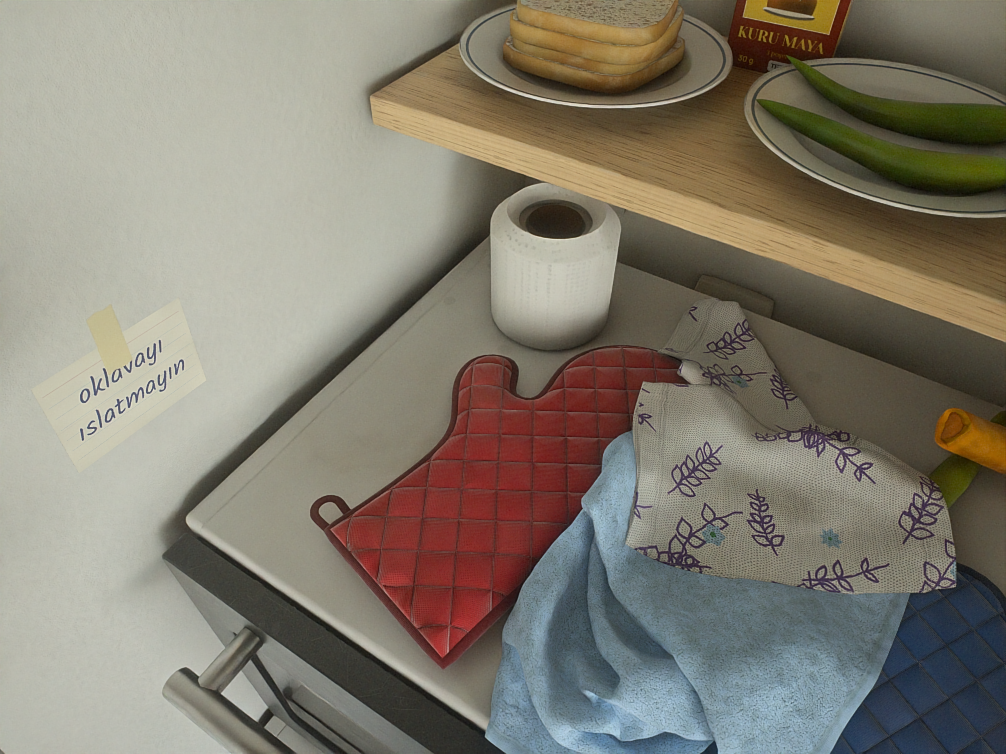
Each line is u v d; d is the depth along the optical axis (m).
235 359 0.493
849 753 0.374
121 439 0.432
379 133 0.529
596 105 0.430
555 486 0.472
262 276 0.484
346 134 0.498
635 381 0.538
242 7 0.385
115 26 0.329
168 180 0.389
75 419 0.398
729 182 0.411
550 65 0.468
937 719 0.386
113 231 0.373
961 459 0.498
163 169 0.384
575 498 0.466
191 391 0.469
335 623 0.437
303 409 0.553
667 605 0.417
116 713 0.532
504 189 0.737
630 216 0.725
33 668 0.443
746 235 0.395
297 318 0.534
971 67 0.485
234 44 0.390
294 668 0.464
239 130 0.417
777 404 0.545
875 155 0.396
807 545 0.454
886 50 0.507
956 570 0.451
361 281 0.585
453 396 0.541
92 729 0.515
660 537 0.450
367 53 0.483
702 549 0.451
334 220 0.525
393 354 0.594
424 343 0.604
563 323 0.573
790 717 0.373
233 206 0.437
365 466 0.516
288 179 0.468
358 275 0.579
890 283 0.366
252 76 0.409
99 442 0.419
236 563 0.476
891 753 0.374
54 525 0.415
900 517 0.464
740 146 0.440
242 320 0.484
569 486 0.472
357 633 0.431
